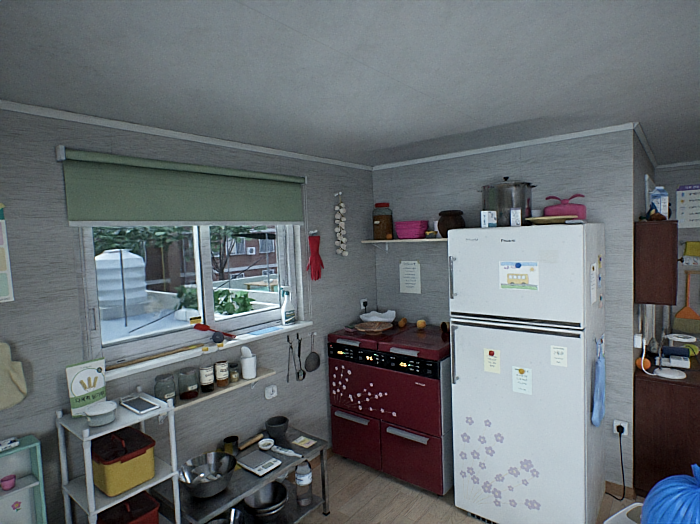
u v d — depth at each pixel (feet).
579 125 7.969
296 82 5.181
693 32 4.253
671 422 7.992
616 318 8.339
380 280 11.933
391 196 11.489
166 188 7.079
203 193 7.620
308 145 8.751
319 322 10.165
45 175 5.781
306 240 9.796
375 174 11.772
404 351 8.608
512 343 7.237
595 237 7.354
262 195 8.694
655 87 5.924
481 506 7.828
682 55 4.828
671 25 4.083
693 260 13.345
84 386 5.880
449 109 6.586
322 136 8.017
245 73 4.837
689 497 5.369
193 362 7.551
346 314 10.980
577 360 6.608
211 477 6.817
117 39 3.917
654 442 8.187
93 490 5.275
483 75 5.200
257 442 8.295
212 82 5.070
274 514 7.684
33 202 5.676
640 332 9.673
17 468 5.496
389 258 11.682
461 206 10.227
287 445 8.127
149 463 5.897
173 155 7.229
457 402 7.983
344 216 10.888
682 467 7.936
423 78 5.219
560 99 6.302
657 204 9.192
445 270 10.625
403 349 8.707
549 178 8.928
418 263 11.096
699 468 5.627
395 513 8.248
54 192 5.865
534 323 6.983
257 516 7.530
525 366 7.126
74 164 6.018
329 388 10.470
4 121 5.428
